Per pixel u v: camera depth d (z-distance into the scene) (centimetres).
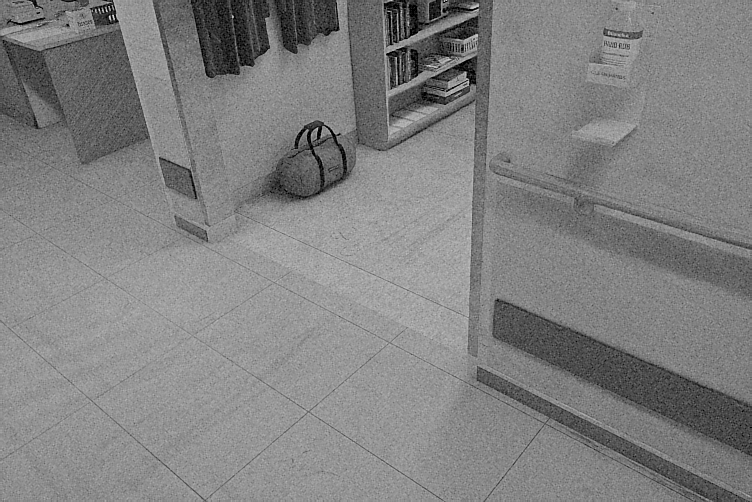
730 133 140.5
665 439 191.4
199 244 322.5
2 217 356.6
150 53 279.0
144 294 289.9
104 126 411.7
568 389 207.9
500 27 164.8
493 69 171.8
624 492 193.7
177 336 264.6
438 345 251.7
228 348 256.8
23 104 454.4
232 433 220.7
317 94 371.4
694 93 141.6
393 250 308.7
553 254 186.8
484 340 223.8
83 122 400.3
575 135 149.4
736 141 140.5
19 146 438.5
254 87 334.6
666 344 175.9
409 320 265.1
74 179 391.5
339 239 319.3
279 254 311.1
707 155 145.9
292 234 325.6
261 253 312.6
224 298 284.3
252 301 281.4
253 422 224.2
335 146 356.2
